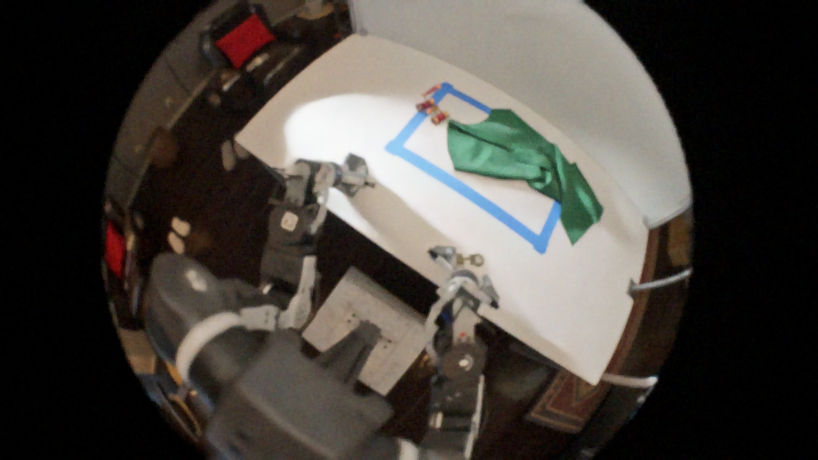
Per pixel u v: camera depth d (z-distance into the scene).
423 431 1.144
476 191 0.642
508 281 0.591
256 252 1.385
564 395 1.146
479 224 0.623
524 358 1.233
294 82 0.744
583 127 0.605
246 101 1.492
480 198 0.638
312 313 1.309
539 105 0.673
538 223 0.623
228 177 1.503
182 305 0.149
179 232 1.375
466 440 0.229
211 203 1.462
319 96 0.722
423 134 0.681
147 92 0.928
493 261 0.602
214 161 1.540
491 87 0.730
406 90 0.721
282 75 1.414
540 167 0.656
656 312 1.211
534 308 0.574
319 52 1.773
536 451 1.037
